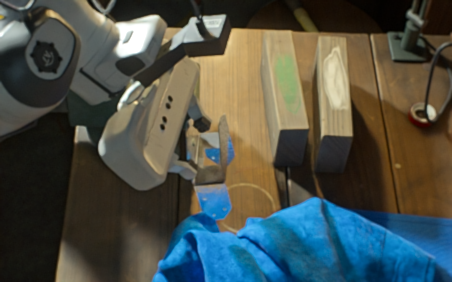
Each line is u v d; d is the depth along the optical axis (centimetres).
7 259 209.9
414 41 135.5
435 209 118.7
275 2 184.0
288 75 121.5
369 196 119.5
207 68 133.7
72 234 113.1
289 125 115.6
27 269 208.4
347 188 120.2
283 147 118.3
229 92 130.7
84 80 89.9
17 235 214.4
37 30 81.4
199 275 105.5
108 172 119.9
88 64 88.8
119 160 90.7
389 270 109.7
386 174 122.2
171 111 97.0
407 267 110.2
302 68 134.7
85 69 89.0
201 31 85.2
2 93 80.1
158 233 113.9
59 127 237.2
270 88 122.2
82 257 111.0
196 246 107.2
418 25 132.5
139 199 117.3
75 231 113.5
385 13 234.8
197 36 85.8
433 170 123.0
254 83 132.1
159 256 111.7
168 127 95.6
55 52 82.3
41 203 220.8
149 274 109.9
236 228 115.0
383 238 112.1
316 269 104.1
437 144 126.2
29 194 222.4
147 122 93.7
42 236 214.5
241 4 245.1
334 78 121.6
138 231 114.0
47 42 81.9
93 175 119.4
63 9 86.3
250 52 136.4
